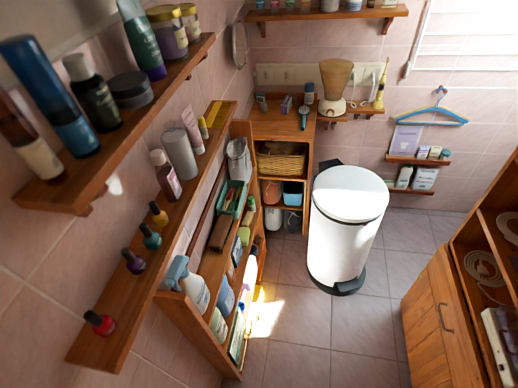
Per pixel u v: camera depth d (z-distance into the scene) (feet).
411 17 3.991
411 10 3.932
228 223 3.455
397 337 4.876
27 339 1.277
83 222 1.552
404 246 6.074
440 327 3.512
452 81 4.510
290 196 5.654
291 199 5.723
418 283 4.304
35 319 1.310
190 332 2.842
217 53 3.322
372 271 5.751
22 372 1.262
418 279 4.318
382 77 4.451
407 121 5.057
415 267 5.725
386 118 5.193
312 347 4.893
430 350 3.707
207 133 2.710
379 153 5.784
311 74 4.775
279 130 4.598
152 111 1.586
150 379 2.380
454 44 4.137
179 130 2.173
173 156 2.178
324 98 4.691
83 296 1.589
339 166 4.659
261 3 3.992
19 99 1.166
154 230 2.025
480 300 3.023
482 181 5.814
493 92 4.515
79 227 1.527
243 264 4.318
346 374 4.571
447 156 5.301
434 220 6.458
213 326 3.127
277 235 6.563
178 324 2.702
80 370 1.604
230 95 3.931
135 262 1.736
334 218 4.066
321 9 3.999
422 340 3.982
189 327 2.707
